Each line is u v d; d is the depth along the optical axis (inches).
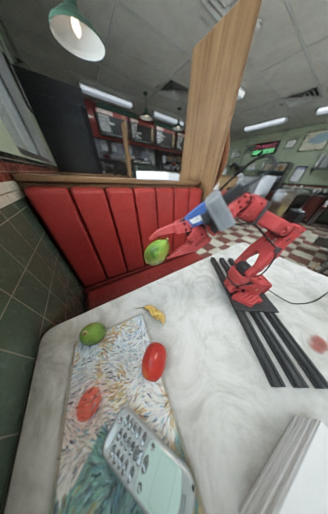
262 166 185.80
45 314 12.54
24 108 43.05
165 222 32.07
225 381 8.78
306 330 12.13
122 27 58.22
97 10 52.65
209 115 26.99
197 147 32.00
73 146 62.95
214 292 15.72
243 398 8.12
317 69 72.36
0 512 5.14
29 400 7.64
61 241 21.05
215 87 24.35
